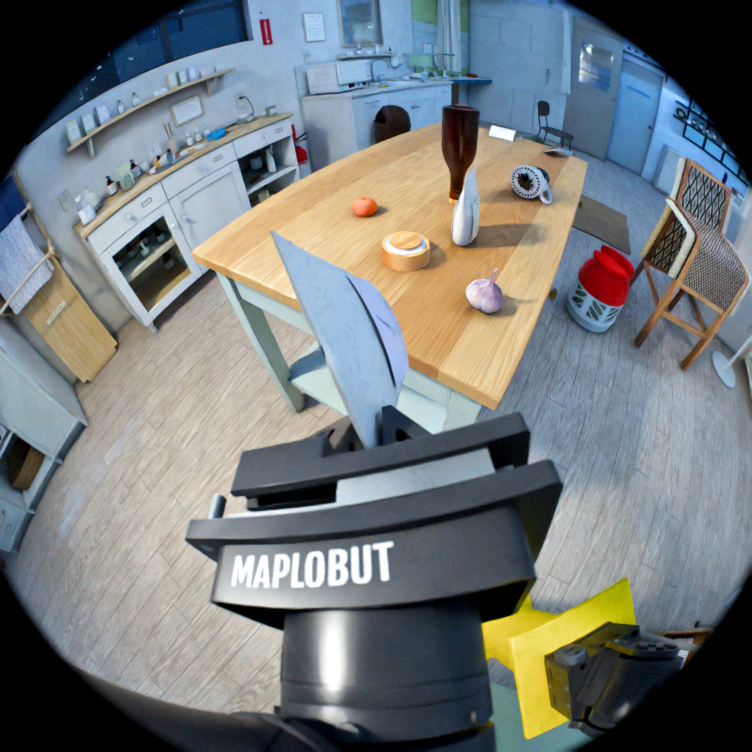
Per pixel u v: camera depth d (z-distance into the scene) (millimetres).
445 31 2182
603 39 1494
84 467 1163
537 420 1204
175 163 1150
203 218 1500
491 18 2187
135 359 1527
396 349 183
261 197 1922
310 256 137
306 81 1758
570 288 1613
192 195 1354
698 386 1193
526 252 553
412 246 505
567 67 2202
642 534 874
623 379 1269
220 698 634
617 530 911
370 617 57
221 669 716
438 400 570
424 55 2164
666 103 1770
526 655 232
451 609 61
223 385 1386
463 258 543
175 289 1574
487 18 2218
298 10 1140
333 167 833
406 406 1030
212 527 78
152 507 1073
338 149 2148
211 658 739
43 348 1173
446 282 509
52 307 1103
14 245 666
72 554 892
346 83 1707
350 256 561
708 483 899
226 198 1553
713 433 1029
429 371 438
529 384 1295
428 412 1014
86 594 790
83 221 919
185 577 920
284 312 676
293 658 54
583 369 1316
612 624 217
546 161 887
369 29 1695
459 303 482
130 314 1726
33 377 898
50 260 993
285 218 666
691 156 2118
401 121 1862
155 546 980
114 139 971
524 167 627
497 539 60
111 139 954
